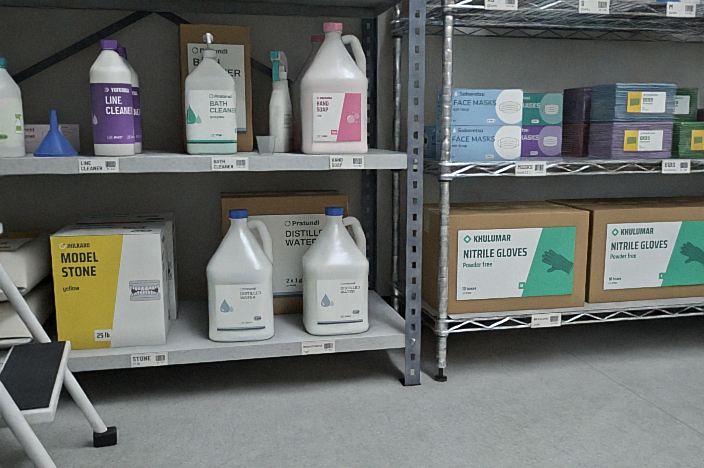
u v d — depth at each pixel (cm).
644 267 179.9
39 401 98.0
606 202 191.1
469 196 212.2
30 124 164.7
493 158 164.8
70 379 129.0
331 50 154.8
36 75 179.8
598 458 128.3
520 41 207.6
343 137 154.3
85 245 148.0
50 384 104.4
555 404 153.3
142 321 153.1
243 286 154.4
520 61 208.7
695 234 181.6
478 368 176.2
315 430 140.3
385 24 197.8
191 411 149.8
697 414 147.8
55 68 180.5
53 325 170.1
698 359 182.7
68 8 175.8
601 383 165.8
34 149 165.6
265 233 159.8
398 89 195.2
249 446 133.3
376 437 137.1
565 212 170.0
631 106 168.6
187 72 165.2
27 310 124.2
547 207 179.9
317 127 153.2
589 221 176.6
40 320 158.3
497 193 214.1
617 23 196.7
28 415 94.8
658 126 171.5
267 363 180.1
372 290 206.0
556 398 156.7
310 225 177.0
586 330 208.9
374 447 132.8
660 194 227.1
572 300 174.3
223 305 154.5
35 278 153.7
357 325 162.2
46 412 95.5
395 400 155.7
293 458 128.5
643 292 181.4
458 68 204.7
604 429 140.6
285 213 175.5
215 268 153.6
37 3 174.0
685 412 148.9
